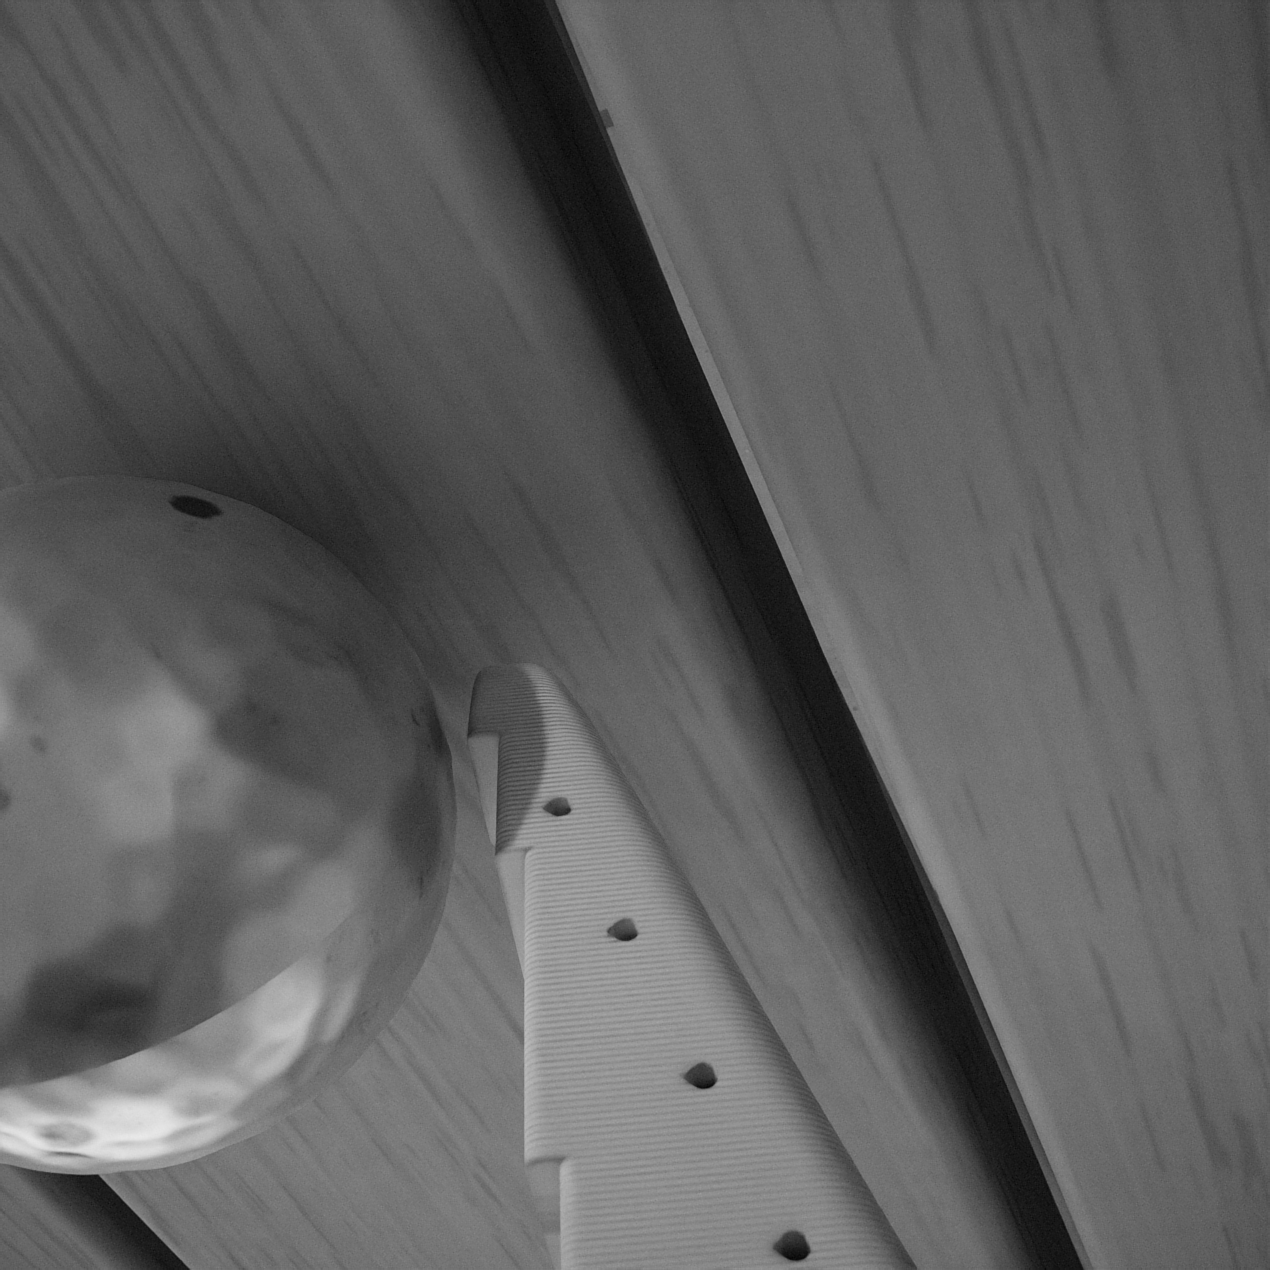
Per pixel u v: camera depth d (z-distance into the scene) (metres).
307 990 0.088
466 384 0.102
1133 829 0.117
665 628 0.112
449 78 0.091
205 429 0.108
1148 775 0.114
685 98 0.089
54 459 0.111
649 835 0.093
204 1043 0.085
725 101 0.089
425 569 0.112
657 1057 0.081
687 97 0.089
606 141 0.564
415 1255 0.169
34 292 0.103
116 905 0.080
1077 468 0.100
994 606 0.107
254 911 0.084
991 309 0.094
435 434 0.105
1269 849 0.116
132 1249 0.182
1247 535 0.101
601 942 0.086
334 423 0.106
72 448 0.110
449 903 0.133
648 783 0.121
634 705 0.117
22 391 0.108
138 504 0.092
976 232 0.091
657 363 0.111
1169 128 0.086
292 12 0.089
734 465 0.123
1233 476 0.098
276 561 0.093
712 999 0.083
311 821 0.086
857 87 0.087
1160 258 0.091
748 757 0.119
